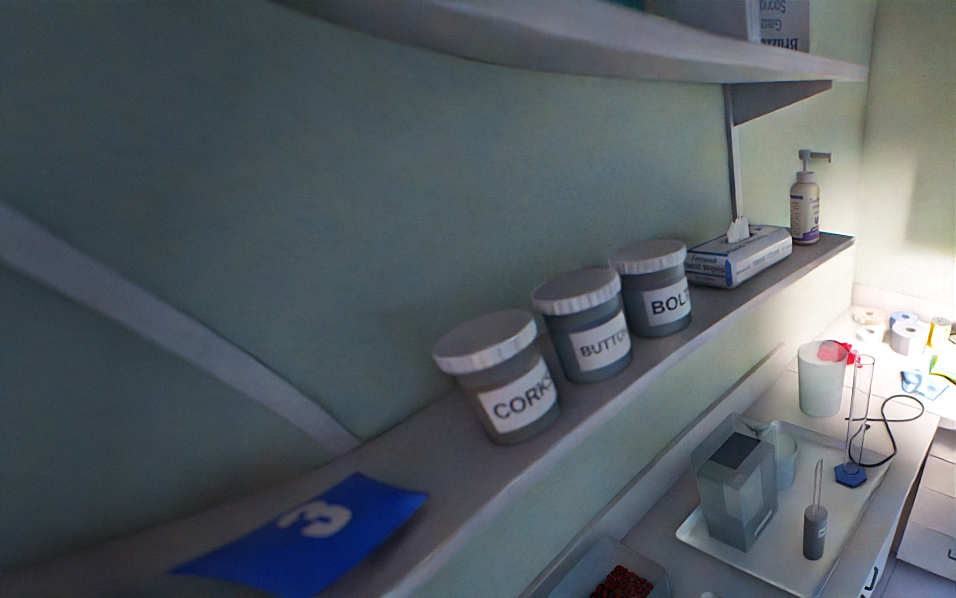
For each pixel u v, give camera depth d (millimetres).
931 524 1599
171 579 301
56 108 284
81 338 303
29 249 282
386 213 382
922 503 1551
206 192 316
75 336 302
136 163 300
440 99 391
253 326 344
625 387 467
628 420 855
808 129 986
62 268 288
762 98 682
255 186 328
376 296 395
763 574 875
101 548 324
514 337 341
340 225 362
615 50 301
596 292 404
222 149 317
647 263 465
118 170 297
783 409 1251
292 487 370
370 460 398
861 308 1682
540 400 398
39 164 284
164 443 335
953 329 1610
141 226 305
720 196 817
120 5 291
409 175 387
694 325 567
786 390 1317
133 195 301
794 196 747
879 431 1179
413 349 441
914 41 1064
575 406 446
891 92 1157
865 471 1070
